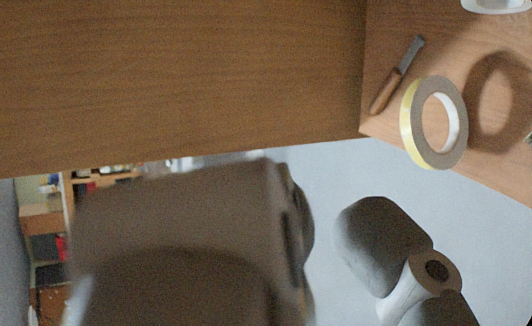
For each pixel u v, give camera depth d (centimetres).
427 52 57.2
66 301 371.7
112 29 56.4
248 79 67.7
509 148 45.5
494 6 39.8
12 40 49.9
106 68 57.7
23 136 54.9
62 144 58.0
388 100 66.8
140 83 60.6
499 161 47.3
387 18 63.9
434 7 54.0
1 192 338.9
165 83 62.2
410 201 171.8
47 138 56.7
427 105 58.8
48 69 53.9
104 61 57.3
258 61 67.5
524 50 40.3
